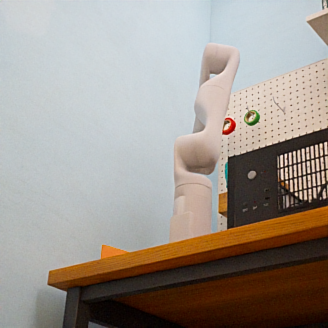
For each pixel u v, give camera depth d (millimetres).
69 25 1975
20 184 1654
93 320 1608
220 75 1824
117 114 2049
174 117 2305
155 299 1650
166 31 2414
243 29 2570
